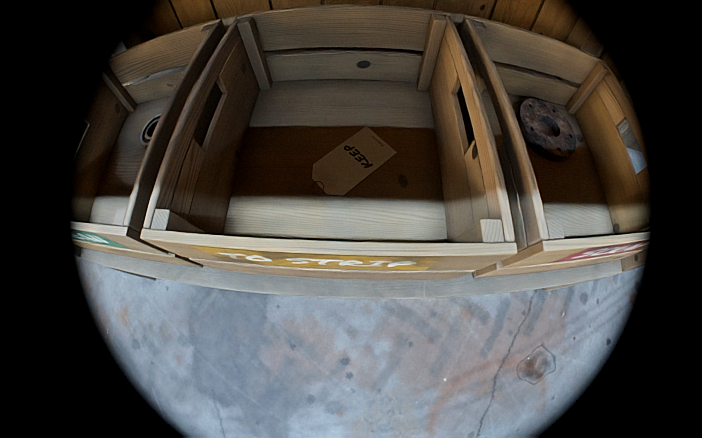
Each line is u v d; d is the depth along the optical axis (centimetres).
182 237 22.7
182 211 29.5
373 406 59.3
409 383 61.8
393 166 46.2
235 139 44.0
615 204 41.1
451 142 39.6
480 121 28.8
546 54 41.6
